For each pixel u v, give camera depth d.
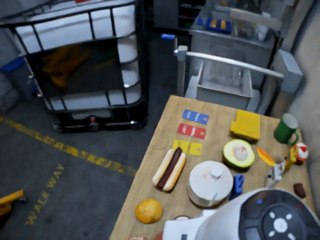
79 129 1.826
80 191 1.377
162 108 2.021
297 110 0.752
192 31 1.317
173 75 2.438
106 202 1.330
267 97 1.107
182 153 0.573
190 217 0.475
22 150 1.614
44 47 1.079
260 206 0.121
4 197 1.172
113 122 1.744
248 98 1.013
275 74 0.737
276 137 0.642
